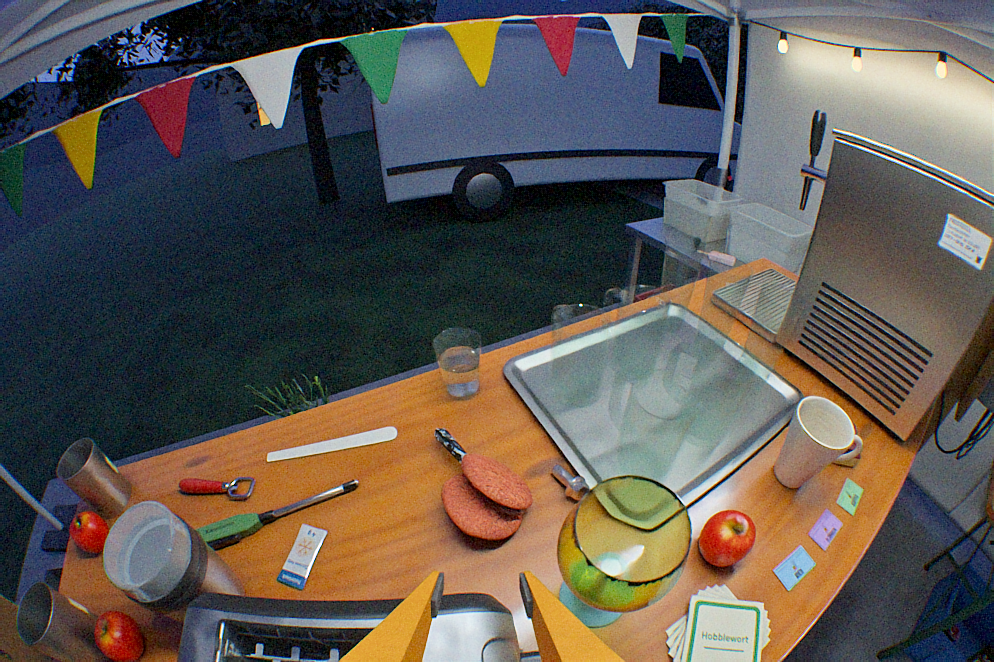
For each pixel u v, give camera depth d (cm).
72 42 47.0
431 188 370.8
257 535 41.4
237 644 19.2
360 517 44.6
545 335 74.1
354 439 55.1
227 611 19.3
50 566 90.2
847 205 43.1
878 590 79.1
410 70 300.0
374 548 41.1
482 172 370.4
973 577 49.2
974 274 25.0
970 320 26.7
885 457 40.3
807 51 103.7
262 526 42.4
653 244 155.4
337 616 20.2
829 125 110.9
